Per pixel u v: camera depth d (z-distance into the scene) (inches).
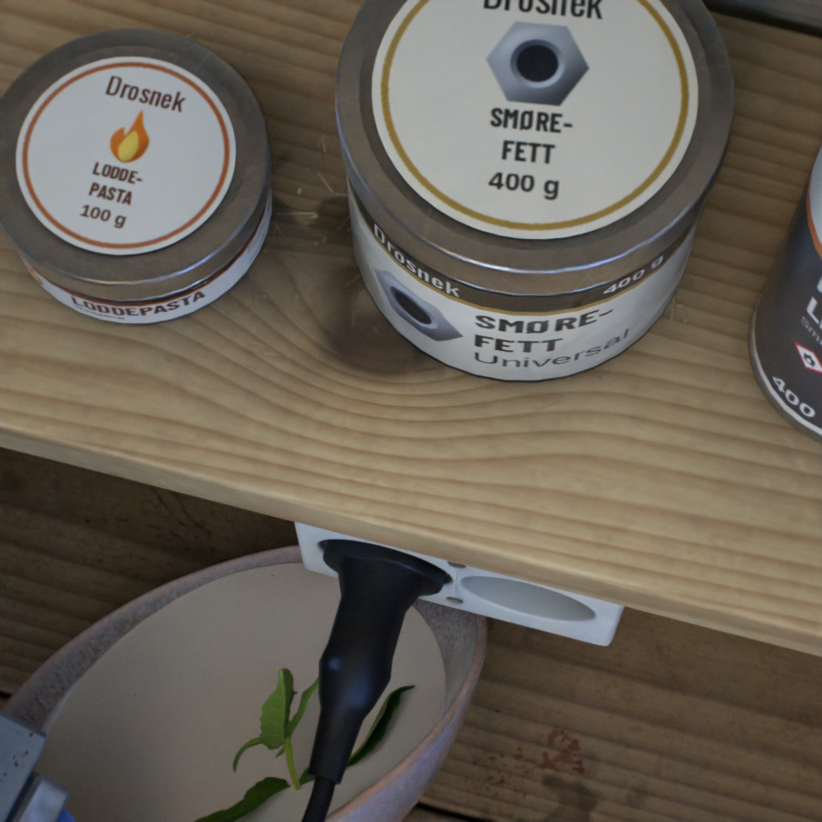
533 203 20.01
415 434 22.79
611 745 31.21
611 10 20.64
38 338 23.13
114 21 24.32
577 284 20.15
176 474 22.73
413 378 22.99
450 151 20.17
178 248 21.98
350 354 23.07
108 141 22.36
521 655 31.62
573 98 20.34
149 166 22.27
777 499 22.57
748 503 22.56
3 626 31.76
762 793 31.00
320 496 22.58
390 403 22.90
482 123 20.26
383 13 20.61
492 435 22.79
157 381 22.97
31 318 23.20
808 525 22.48
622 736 31.25
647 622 31.78
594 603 24.23
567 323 21.27
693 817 30.89
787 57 24.18
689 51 20.50
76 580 31.97
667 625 31.77
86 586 31.95
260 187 22.19
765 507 22.54
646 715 31.35
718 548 22.40
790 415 22.66
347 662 24.12
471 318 21.30
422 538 22.56
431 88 20.38
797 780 31.06
